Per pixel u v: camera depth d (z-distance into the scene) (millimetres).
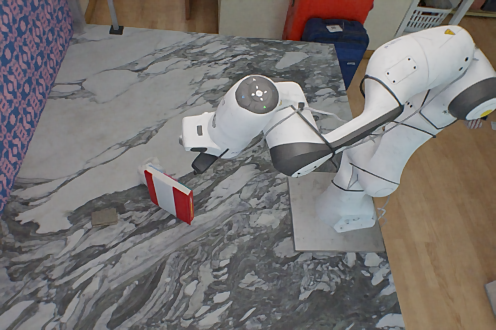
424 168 2430
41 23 1348
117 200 1214
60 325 982
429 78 620
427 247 2093
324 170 1388
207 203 1248
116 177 1263
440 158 2499
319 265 1169
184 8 3129
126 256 1111
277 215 1254
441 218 2219
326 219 1229
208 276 1107
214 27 3026
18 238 1102
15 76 1185
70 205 1183
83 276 1062
